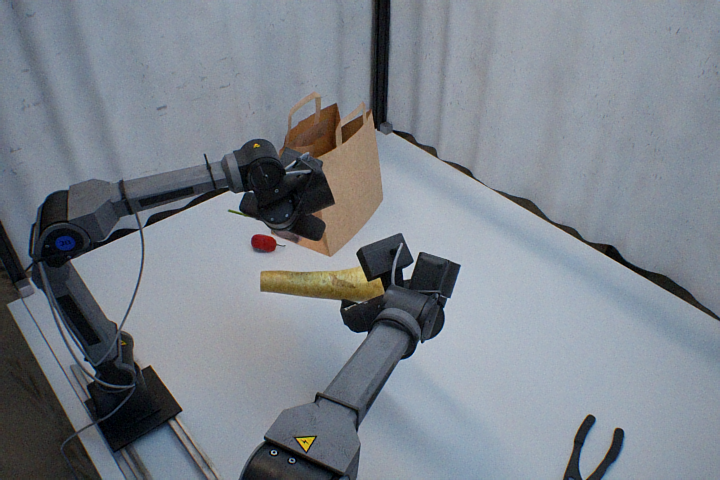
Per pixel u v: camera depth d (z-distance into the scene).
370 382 0.608
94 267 1.391
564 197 1.461
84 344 0.923
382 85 1.759
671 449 1.037
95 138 1.333
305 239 1.441
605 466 1.002
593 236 1.442
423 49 1.626
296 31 1.537
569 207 1.470
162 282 1.353
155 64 1.323
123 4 1.225
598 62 1.252
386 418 1.086
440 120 1.676
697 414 1.089
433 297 0.760
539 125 1.452
